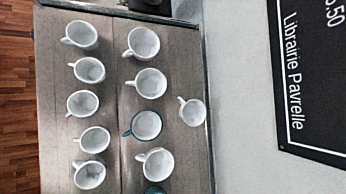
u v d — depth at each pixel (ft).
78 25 1.009
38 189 4.339
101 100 1.169
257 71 1.070
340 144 0.628
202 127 1.534
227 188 1.506
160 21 1.380
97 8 1.170
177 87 1.435
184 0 2.297
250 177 1.193
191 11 2.066
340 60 0.614
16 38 4.294
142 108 1.295
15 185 4.146
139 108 1.282
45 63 1.038
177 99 1.324
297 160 0.838
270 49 0.917
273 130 0.973
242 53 1.204
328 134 0.665
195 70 1.531
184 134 1.447
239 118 1.279
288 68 0.818
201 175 1.499
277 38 0.870
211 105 1.724
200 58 1.412
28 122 4.317
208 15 1.680
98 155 1.140
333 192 0.691
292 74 0.800
